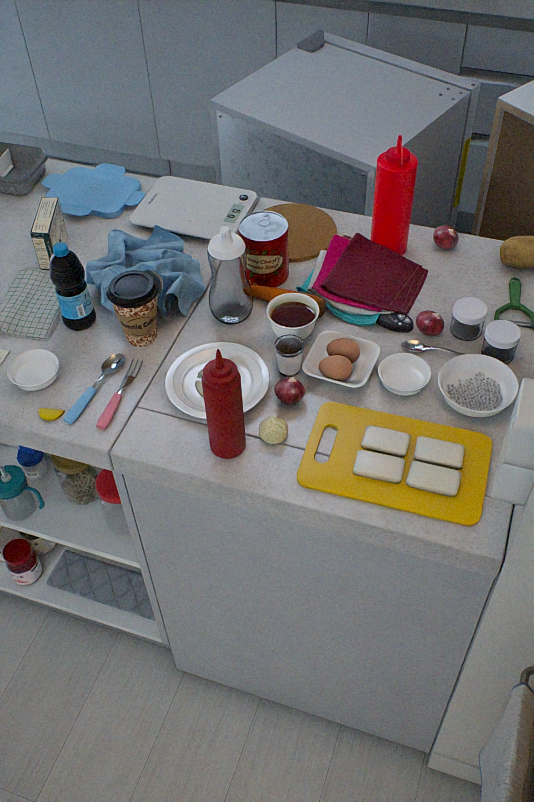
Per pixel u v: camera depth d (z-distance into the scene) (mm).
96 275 1439
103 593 1857
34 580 1888
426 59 2472
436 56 2455
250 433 1258
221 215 1599
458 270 1498
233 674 1804
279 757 1766
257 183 2013
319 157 1823
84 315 1395
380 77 1988
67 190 1681
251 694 1858
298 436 1251
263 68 2035
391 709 1651
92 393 1311
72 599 1866
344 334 1359
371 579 1294
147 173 3248
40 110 3113
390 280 1462
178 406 1275
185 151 3026
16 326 1425
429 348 1356
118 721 1827
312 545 1278
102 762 1769
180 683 1880
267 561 1366
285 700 1814
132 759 1772
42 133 3193
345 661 1555
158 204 1630
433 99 1912
